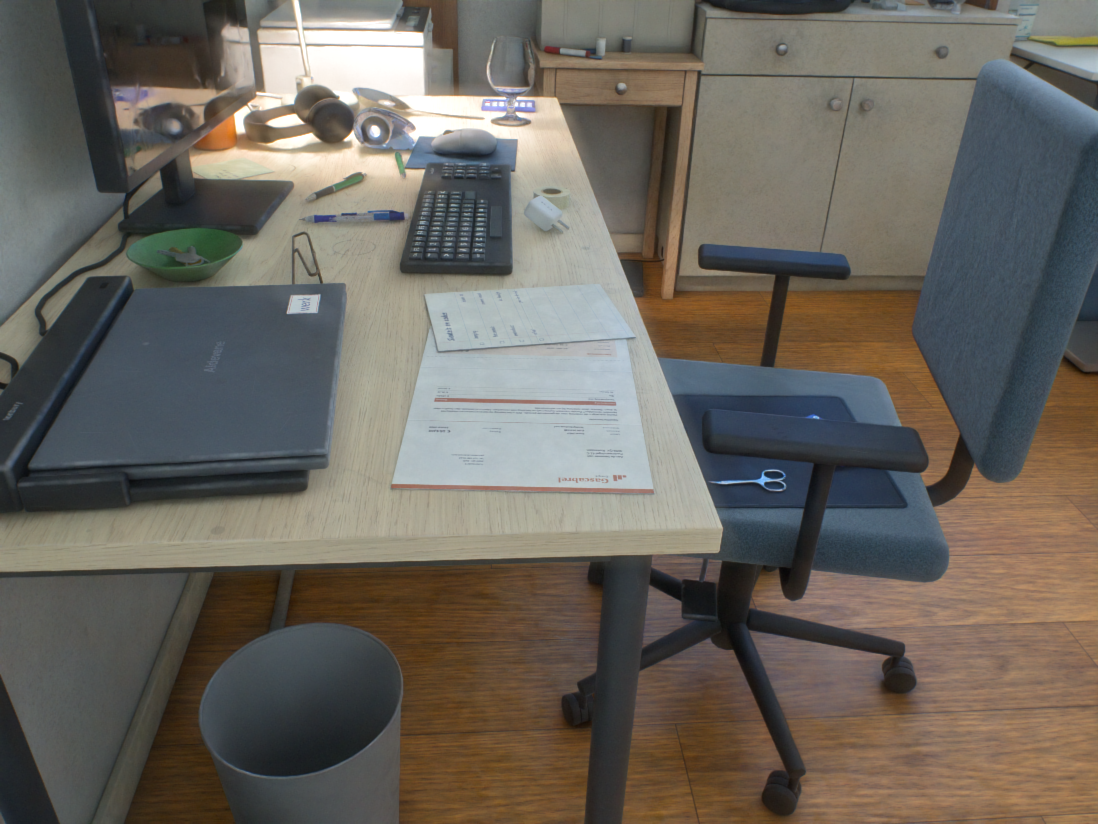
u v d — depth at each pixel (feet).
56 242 3.649
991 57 8.481
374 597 5.470
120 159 3.160
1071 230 2.987
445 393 2.771
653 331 8.768
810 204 9.092
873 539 3.658
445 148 5.014
